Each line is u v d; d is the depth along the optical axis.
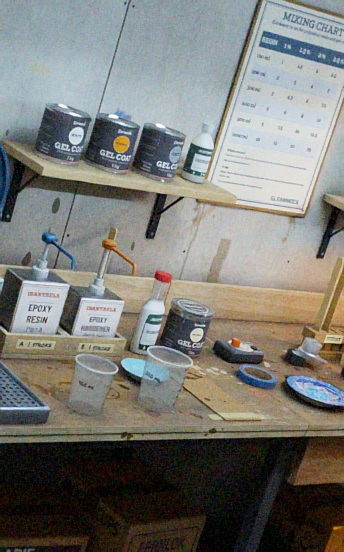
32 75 2.770
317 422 2.798
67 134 2.693
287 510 3.482
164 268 3.242
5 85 2.739
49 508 2.878
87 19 2.797
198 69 3.044
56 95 2.829
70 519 2.859
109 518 2.850
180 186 2.899
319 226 3.534
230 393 2.807
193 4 2.956
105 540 2.858
